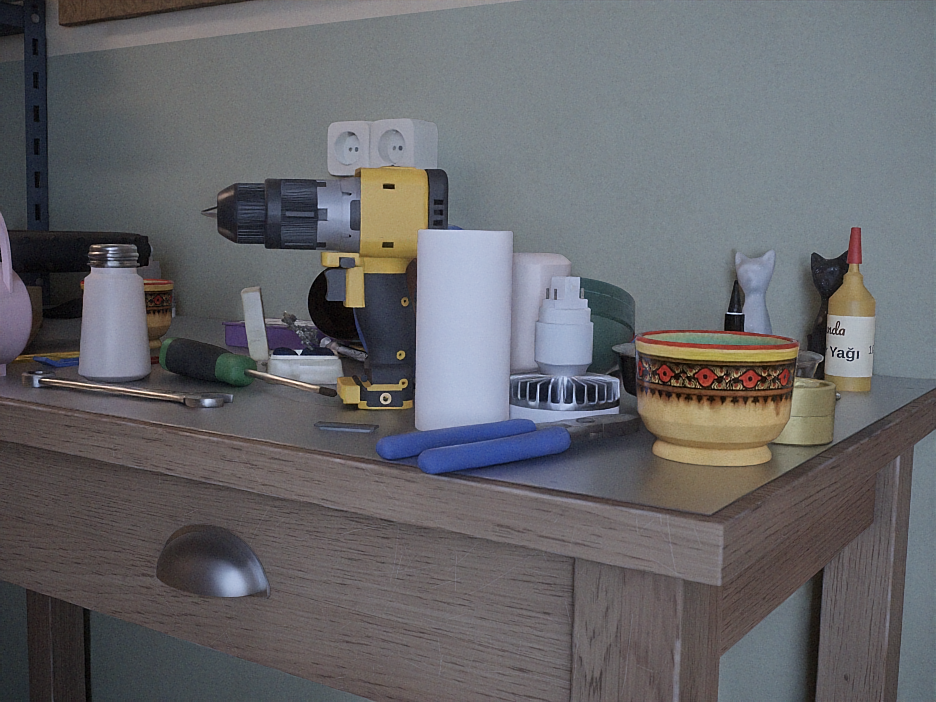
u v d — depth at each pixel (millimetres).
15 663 1839
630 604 543
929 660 1017
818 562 800
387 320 768
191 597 749
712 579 486
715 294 1106
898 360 1012
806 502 588
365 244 747
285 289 1430
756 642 1110
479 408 671
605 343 835
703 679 561
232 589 700
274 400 794
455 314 663
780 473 582
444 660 633
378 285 765
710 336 664
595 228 1175
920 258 995
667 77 1116
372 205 744
